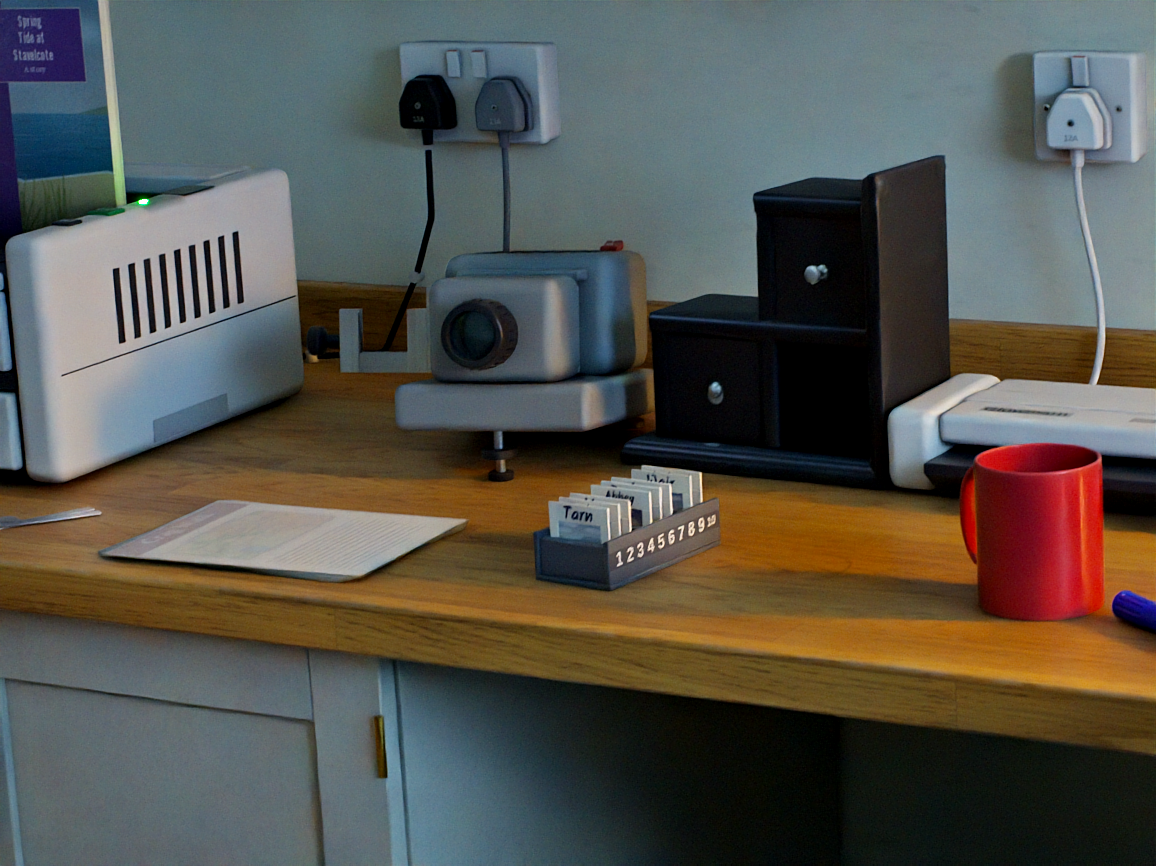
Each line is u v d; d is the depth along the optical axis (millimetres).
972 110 2758
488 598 2293
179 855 2486
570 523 2315
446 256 3057
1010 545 2162
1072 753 2843
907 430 2473
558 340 2576
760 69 2850
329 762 2384
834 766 2947
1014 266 2770
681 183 2914
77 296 2649
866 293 2485
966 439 2456
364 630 2303
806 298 2533
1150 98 2676
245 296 2840
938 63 2764
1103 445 2400
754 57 2850
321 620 2320
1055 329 2742
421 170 3050
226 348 2822
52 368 2632
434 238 3060
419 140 3044
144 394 2730
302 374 2920
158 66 3177
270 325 2873
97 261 2667
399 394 2600
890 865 2960
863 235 2477
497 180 3011
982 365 2782
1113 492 2378
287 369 2899
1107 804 2837
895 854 2955
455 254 3052
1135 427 2389
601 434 2735
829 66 2816
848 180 2582
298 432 2804
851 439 2587
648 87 2909
